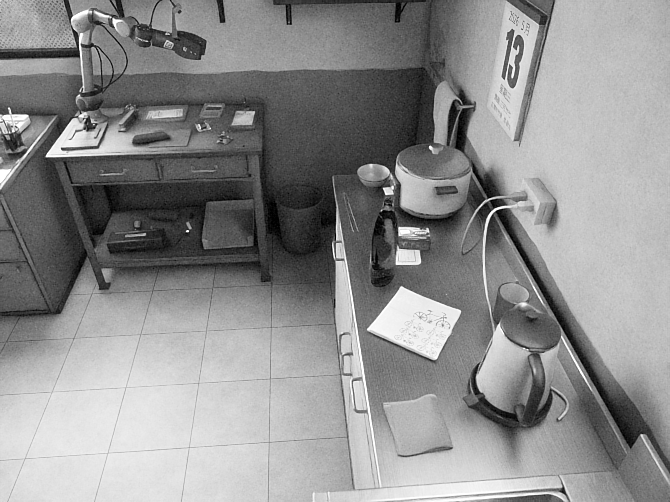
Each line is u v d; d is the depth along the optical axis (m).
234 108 2.608
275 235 3.066
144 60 2.493
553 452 1.099
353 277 1.529
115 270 2.820
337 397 2.189
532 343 1.040
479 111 1.866
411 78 2.644
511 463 1.079
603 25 1.107
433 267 1.565
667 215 0.942
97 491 1.876
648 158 0.985
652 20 0.957
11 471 1.934
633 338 1.055
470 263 1.580
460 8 2.020
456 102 1.923
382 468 1.071
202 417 2.113
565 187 1.294
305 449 2.004
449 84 2.206
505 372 1.093
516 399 1.111
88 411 2.134
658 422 0.991
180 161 2.292
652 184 0.977
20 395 2.194
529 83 1.440
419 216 1.731
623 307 1.083
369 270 1.554
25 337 2.445
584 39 1.181
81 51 2.263
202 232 2.673
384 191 1.764
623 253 1.075
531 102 1.457
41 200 2.432
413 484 1.044
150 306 2.606
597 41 1.131
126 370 2.297
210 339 2.438
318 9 2.413
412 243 1.608
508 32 1.536
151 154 2.244
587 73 1.175
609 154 1.107
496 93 1.651
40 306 2.481
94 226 3.039
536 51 1.387
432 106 2.490
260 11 2.399
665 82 0.931
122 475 1.922
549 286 1.401
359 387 1.486
